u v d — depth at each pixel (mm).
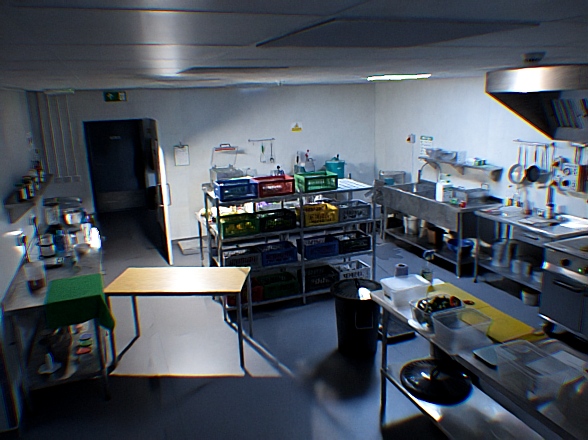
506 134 5973
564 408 2211
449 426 3013
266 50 1752
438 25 1170
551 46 1988
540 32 1455
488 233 6457
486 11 1023
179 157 7651
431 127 7315
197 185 7884
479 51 2128
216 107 7730
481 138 6375
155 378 4171
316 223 5381
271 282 5659
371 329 4318
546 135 5121
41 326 4602
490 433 2940
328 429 3470
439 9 977
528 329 2915
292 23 1105
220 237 4981
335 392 3895
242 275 4479
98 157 10236
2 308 3435
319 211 5363
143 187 10699
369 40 1461
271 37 1351
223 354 4523
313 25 1138
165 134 7534
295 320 5156
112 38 1270
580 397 2285
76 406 3824
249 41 1444
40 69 2376
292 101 8166
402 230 7630
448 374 3451
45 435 3503
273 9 916
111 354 4588
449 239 7096
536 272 5306
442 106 7025
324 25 1099
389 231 7598
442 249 6662
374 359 4357
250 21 1055
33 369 3865
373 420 3549
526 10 1027
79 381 4164
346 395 3852
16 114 5040
